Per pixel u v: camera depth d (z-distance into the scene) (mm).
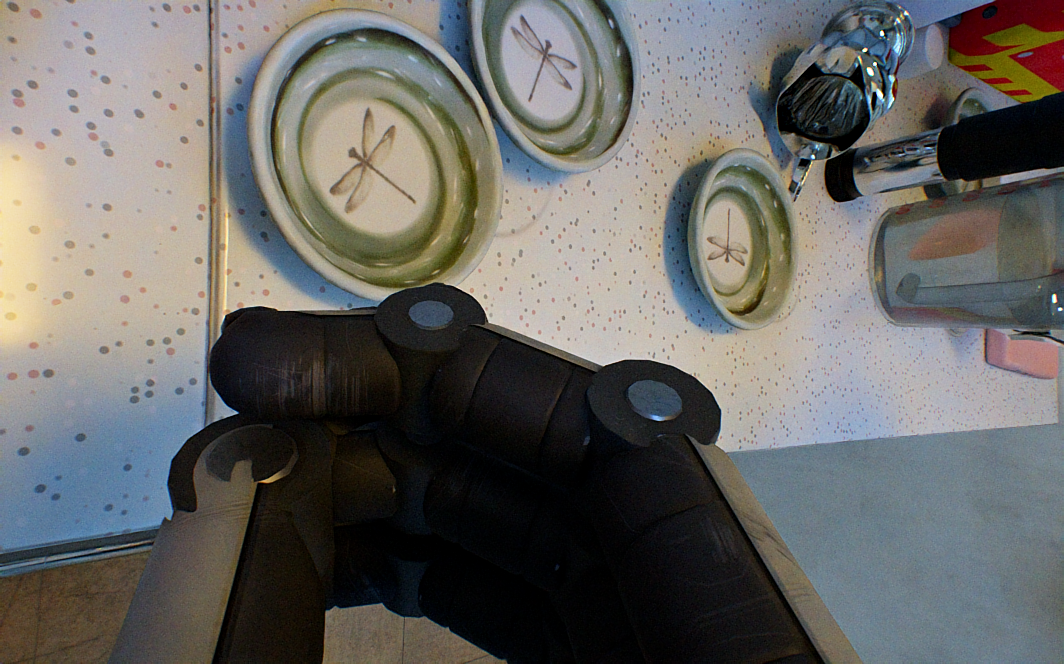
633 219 366
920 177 456
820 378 483
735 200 409
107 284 215
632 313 364
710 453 88
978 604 818
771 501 989
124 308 217
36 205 206
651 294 374
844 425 501
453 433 103
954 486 834
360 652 1147
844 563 918
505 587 124
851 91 468
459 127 278
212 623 86
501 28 301
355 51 252
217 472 103
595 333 346
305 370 99
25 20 207
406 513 119
